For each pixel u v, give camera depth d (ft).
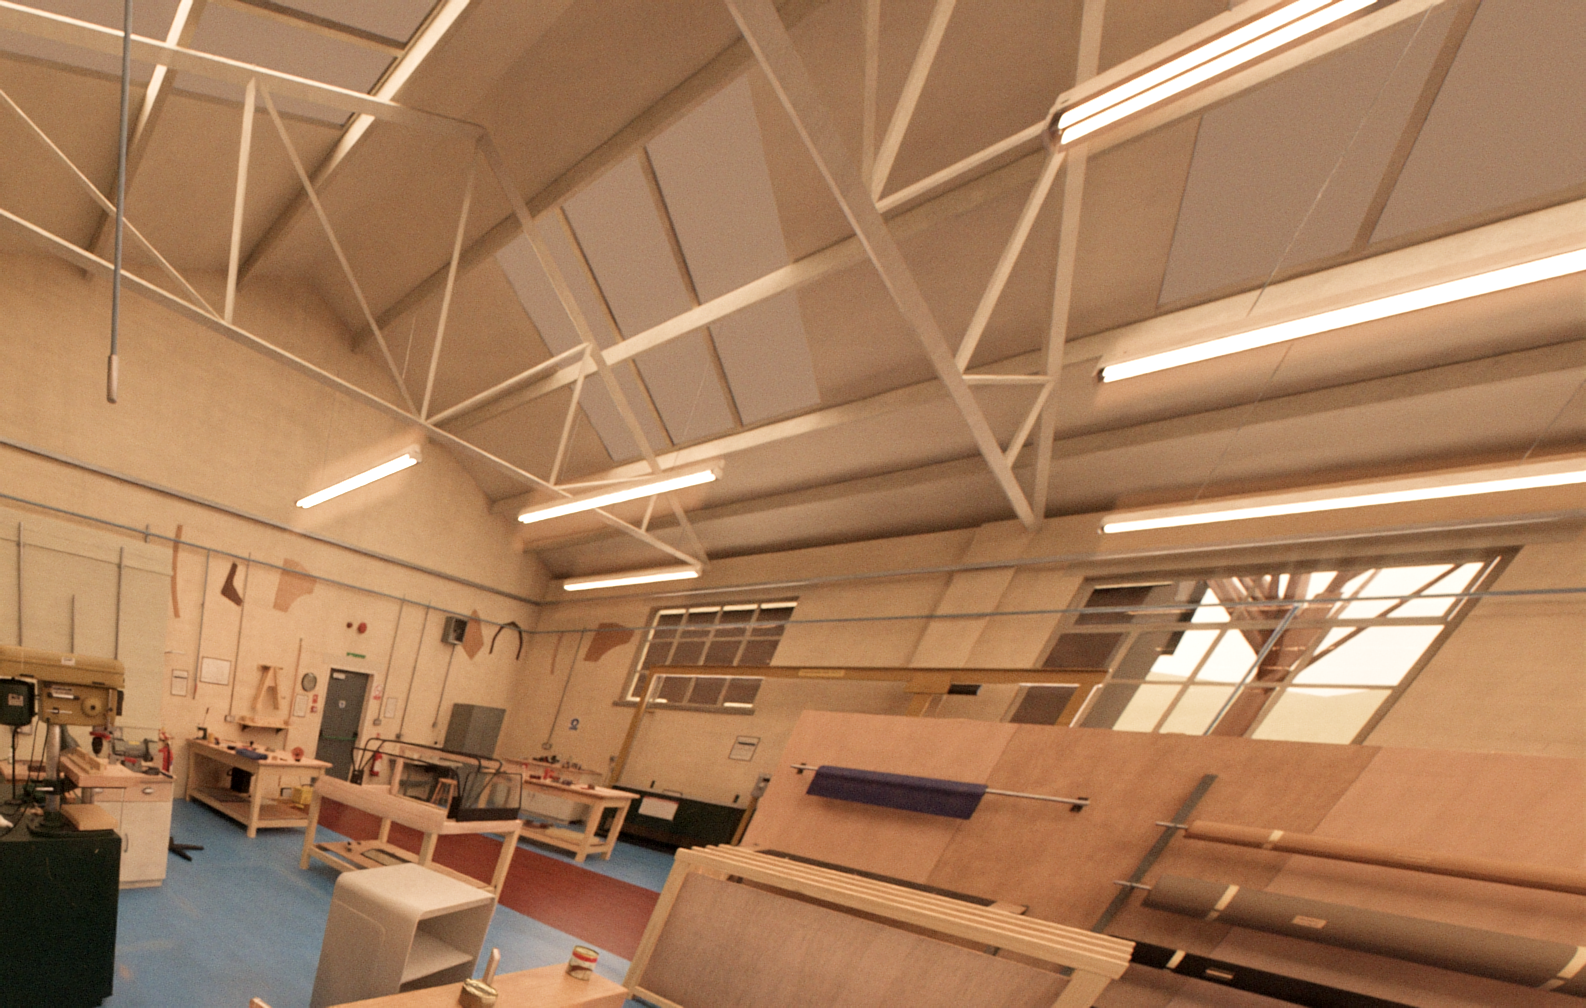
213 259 16.700
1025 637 16.694
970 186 10.929
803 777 15.999
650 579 21.085
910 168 11.095
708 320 14.655
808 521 19.981
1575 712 11.120
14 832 6.827
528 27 11.106
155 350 17.230
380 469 14.099
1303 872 10.154
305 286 18.649
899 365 14.353
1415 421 11.700
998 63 9.573
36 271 15.239
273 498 20.690
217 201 14.338
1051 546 16.236
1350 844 9.428
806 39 10.111
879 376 14.766
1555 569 11.206
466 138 12.518
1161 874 11.344
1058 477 15.403
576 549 26.635
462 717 28.766
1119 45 8.983
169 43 9.951
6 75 10.204
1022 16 9.072
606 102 11.880
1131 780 11.584
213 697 22.397
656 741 25.437
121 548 11.115
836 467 17.638
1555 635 11.230
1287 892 10.284
